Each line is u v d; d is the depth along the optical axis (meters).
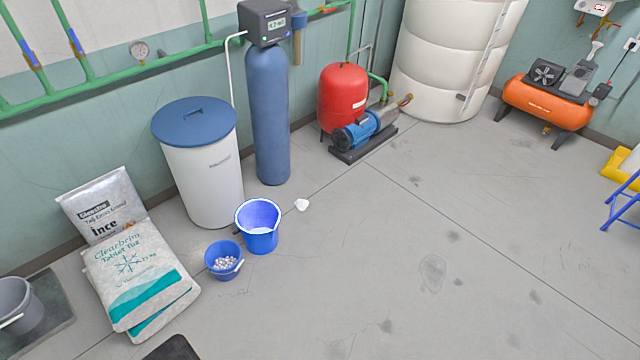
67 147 1.784
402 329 1.897
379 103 2.830
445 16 2.578
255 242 2.061
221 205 2.130
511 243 2.320
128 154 2.047
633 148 2.932
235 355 1.771
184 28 1.874
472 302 2.021
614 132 2.973
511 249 2.286
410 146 2.970
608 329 1.944
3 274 1.912
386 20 3.111
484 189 2.654
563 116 2.825
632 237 2.396
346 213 2.438
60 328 1.802
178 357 1.746
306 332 1.865
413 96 3.121
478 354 1.823
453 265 2.185
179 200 2.456
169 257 1.855
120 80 1.788
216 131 1.794
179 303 1.846
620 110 2.870
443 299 2.026
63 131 1.729
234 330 1.856
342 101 2.512
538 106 2.923
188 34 1.907
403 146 2.966
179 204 2.431
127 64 1.769
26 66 1.486
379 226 2.371
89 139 1.840
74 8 1.493
